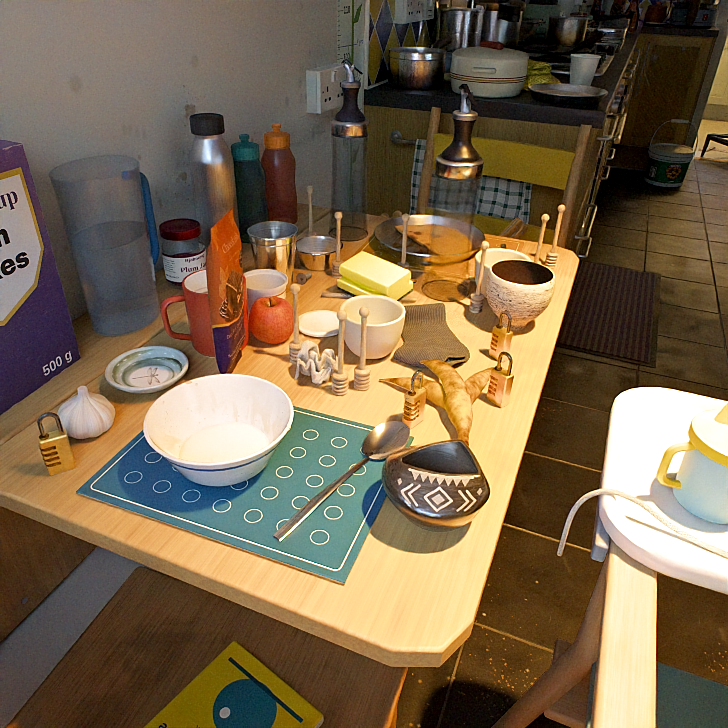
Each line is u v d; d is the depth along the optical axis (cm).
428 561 53.3
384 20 164.4
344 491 59.6
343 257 108.8
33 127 75.2
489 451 65.8
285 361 79.7
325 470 62.1
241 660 74.4
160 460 62.7
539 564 145.3
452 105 157.1
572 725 81.4
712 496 54.1
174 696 72.2
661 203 379.3
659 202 380.9
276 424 63.0
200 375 76.5
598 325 244.1
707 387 209.8
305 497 58.8
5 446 64.4
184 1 94.4
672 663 125.1
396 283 90.1
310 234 110.9
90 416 63.9
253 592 50.3
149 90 91.8
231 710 69.4
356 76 157.8
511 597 137.5
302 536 54.8
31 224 67.5
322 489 59.8
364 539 54.7
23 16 70.8
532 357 82.1
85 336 83.7
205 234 101.7
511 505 161.3
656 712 60.4
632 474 60.9
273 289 84.6
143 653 76.6
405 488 53.1
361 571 52.3
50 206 80.2
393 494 53.4
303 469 62.1
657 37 394.6
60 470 61.1
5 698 80.8
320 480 60.8
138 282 82.3
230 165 97.5
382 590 50.7
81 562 99.4
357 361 80.1
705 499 54.7
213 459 61.2
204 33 100.3
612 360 223.2
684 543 53.6
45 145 77.4
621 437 65.5
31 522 86.7
